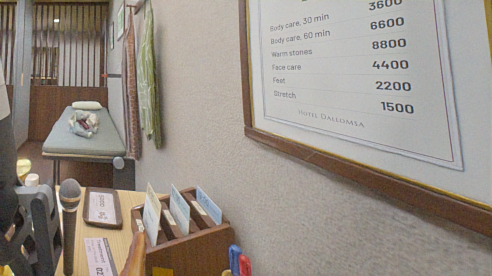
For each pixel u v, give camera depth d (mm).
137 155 1294
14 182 185
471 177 198
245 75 443
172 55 855
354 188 287
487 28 189
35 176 463
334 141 297
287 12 362
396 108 242
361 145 270
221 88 546
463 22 203
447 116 210
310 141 326
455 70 206
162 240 485
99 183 2336
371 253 273
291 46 354
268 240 416
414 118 229
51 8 4199
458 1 205
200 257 459
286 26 363
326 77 305
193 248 462
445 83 211
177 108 804
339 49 291
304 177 348
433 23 219
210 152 594
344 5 287
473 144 197
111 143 1687
